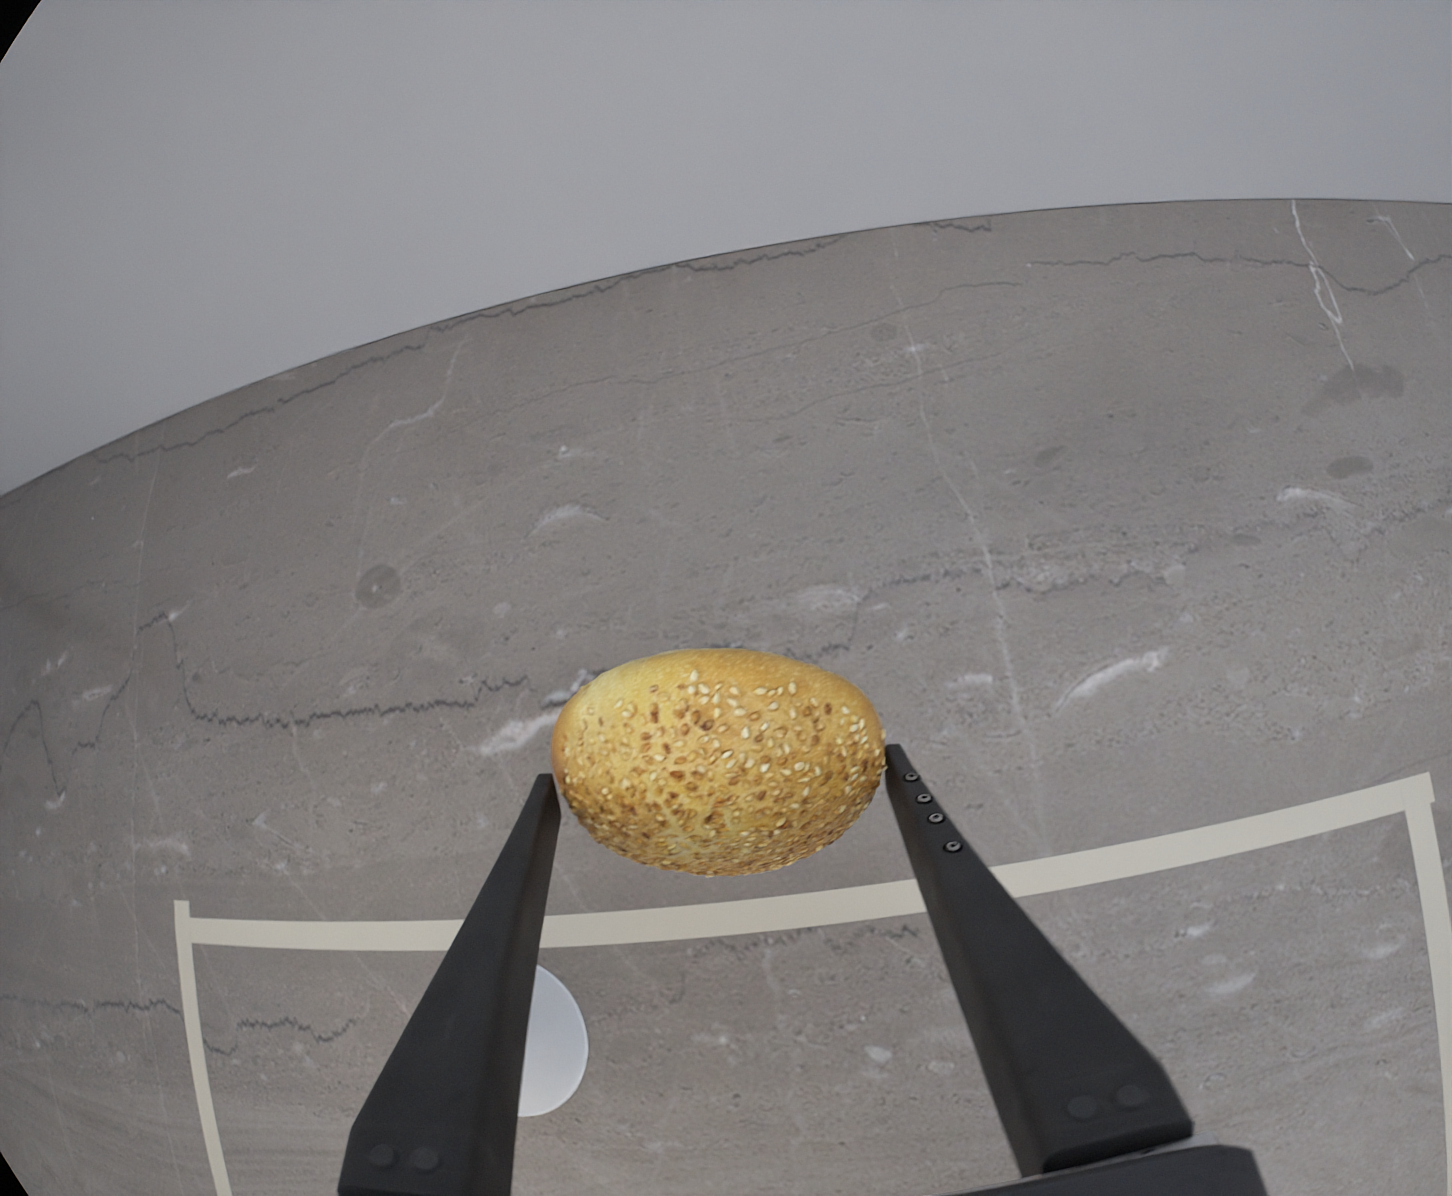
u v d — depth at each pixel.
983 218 0.473
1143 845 0.367
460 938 0.144
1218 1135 0.324
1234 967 0.348
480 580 0.421
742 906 0.368
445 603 0.418
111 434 0.470
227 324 0.421
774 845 0.188
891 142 0.416
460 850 0.380
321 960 0.363
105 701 0.413
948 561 0.411
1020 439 0.428
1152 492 0.417
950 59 0.369
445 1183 0.095
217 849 0.382
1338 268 0.456
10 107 0.214
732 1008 0.354
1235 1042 0.337
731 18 0.331
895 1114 0.337
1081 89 0.392
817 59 0.360
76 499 0.466
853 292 0.461
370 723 0.401
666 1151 0.334
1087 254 0.462
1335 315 0.445
